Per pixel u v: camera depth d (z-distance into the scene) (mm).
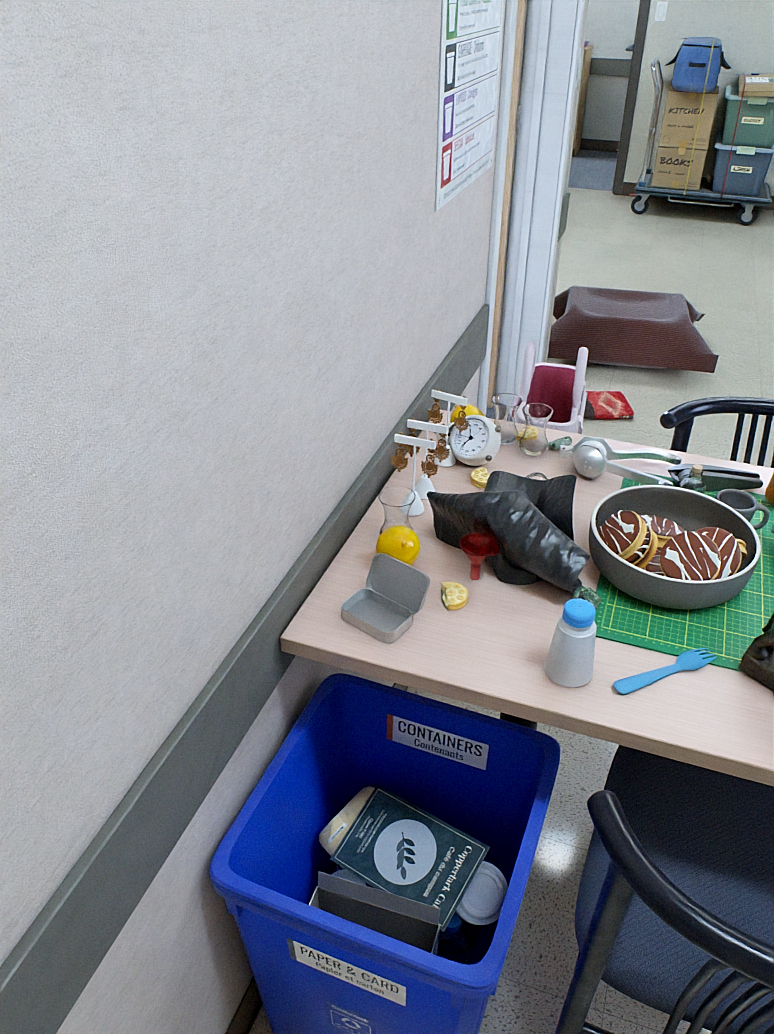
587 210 5655
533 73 2491
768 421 1516
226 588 937
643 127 5726
